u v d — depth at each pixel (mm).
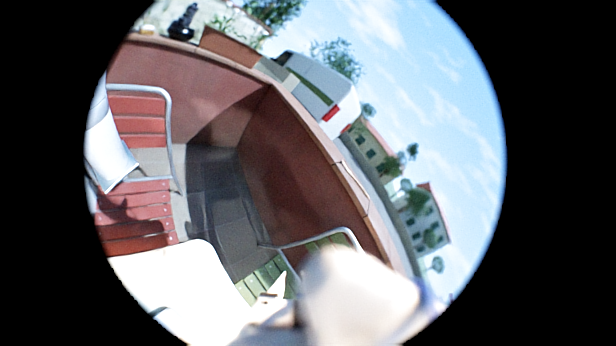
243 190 1043
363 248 409
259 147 950
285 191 751
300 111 721
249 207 973
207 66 457
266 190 894
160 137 230
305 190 645
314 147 604
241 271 546
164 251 84
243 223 834
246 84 742
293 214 708
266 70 1342
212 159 982
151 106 153
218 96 692
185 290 62
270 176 853
